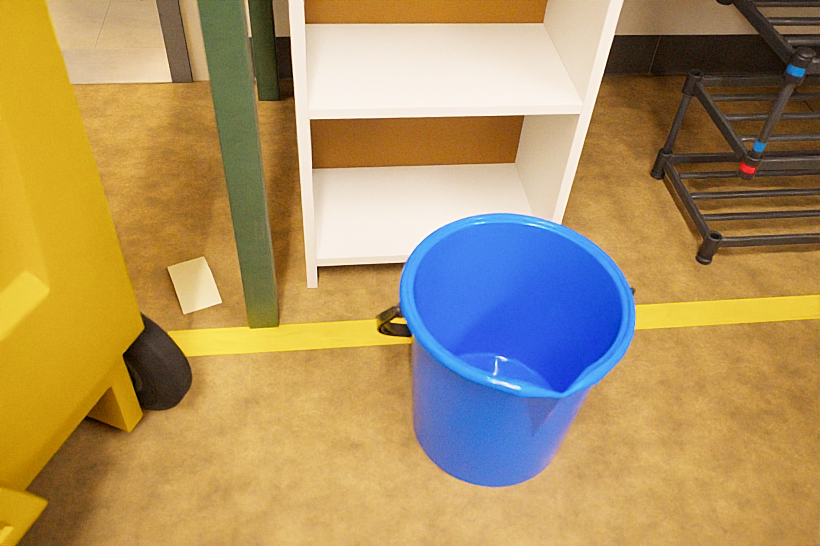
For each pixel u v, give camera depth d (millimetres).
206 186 1338
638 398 1074
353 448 988
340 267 1219
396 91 979
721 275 1263
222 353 1081
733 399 1084
